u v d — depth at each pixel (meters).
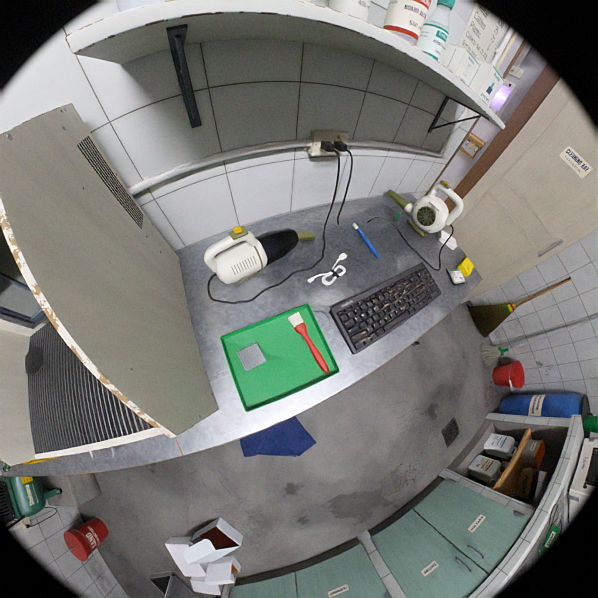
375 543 0.530
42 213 0.071
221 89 0.188
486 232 0.916
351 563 0.449
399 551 0.406
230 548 0.522
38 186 0.062
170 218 0.398
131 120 0.162
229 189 0.411
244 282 0.473
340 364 0.402
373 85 0.234
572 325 0.438
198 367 0.352
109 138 0.163
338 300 0.464
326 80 0.217
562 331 0.495
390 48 0.084
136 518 0.591
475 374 1.126
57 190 0.086
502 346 1.126
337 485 0.842
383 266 0.517
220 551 0.484
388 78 0.215
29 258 0.061
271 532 0.684
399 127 0.363
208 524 0.671
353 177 0.531
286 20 0.058
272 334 0.420
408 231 0.594
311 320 0.437
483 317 1.210
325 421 1.018
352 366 0.401
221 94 0.197
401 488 0.803
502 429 0.765
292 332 0.424
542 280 0.649
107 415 0.222
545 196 0.389
